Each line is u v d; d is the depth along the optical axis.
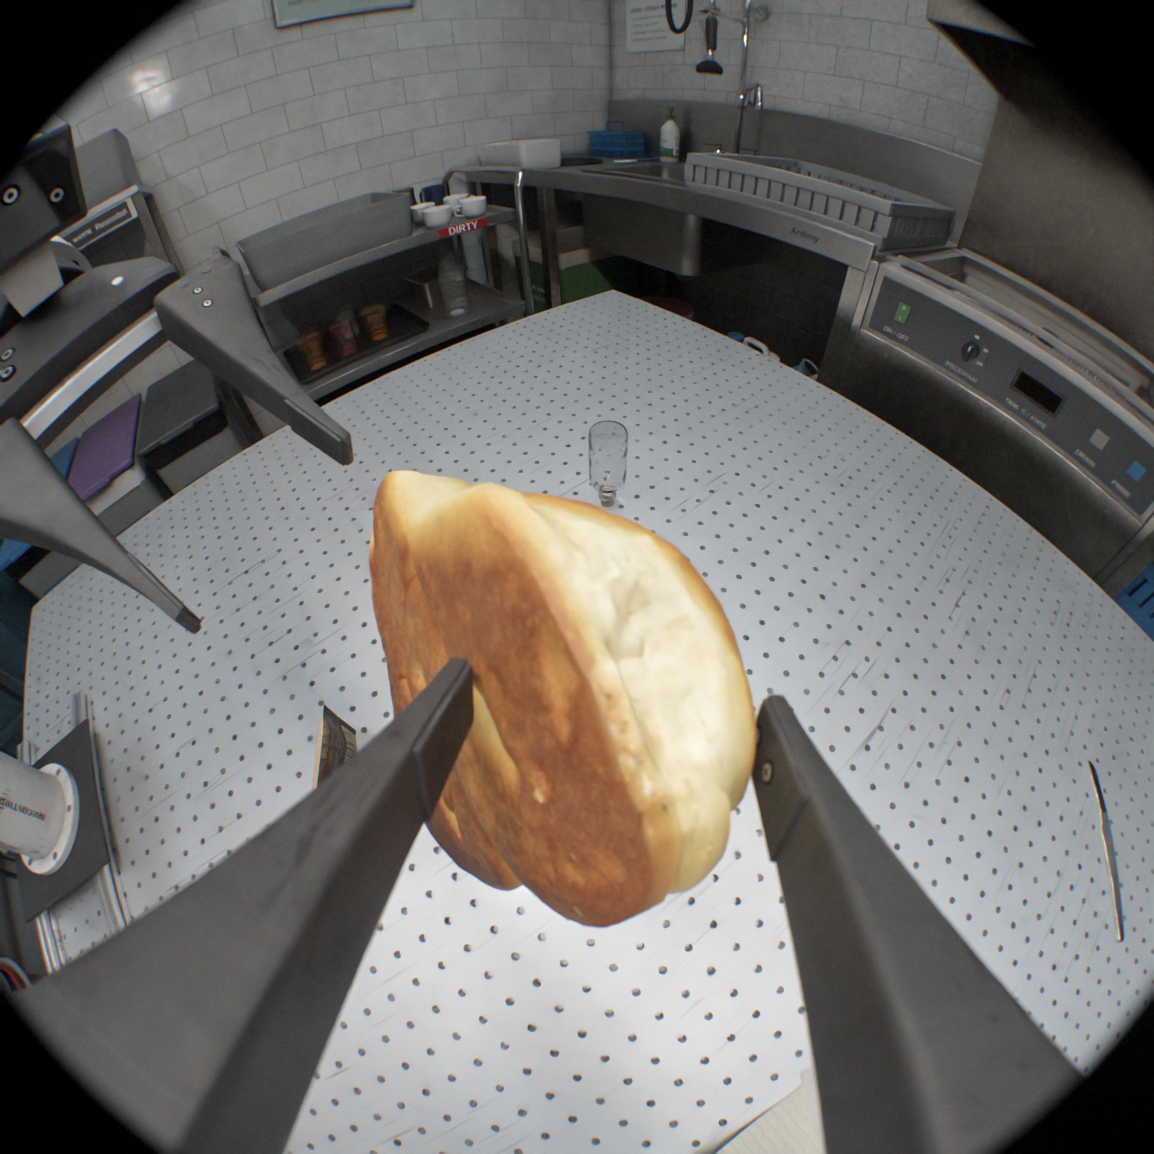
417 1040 0.241
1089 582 0.447
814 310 1.403
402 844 0.063
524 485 0.561
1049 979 0.205
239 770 0.362
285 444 0.651
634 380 0.696
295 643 0.442
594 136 1.451
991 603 0.438
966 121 0.621
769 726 0.083
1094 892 0.237
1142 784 0.282
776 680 0.405
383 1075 0.221
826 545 0.494
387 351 1.239
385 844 0.057
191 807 0.337
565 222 1.728
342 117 0.955
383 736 0.068
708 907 0.299
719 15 0.722
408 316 1.374
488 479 0.570
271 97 0.777
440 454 0.605
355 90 0.907
